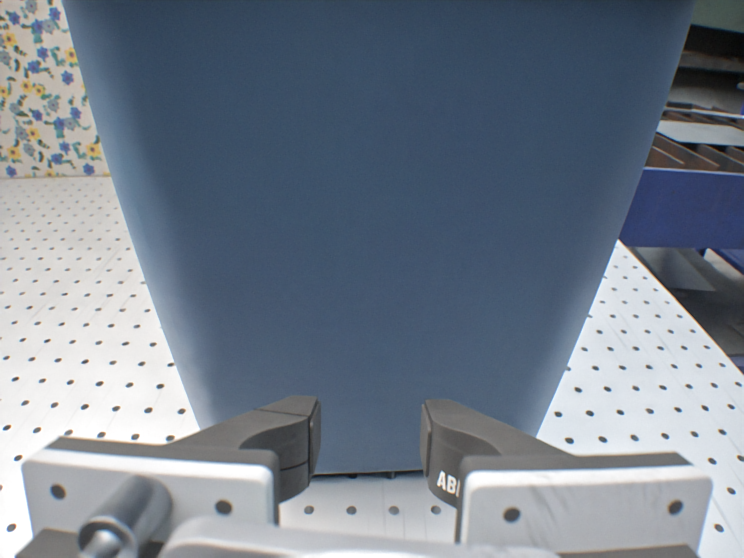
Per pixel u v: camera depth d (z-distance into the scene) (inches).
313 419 5.20
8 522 9.86
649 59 6.35
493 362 9.42
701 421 13.15
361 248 7.76
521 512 2.86
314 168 6.96
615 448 12.38
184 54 5.94
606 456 3.19
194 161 6.76
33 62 26.51
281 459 4.75
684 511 2.87
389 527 10.44
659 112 7.15
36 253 21.17
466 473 3.05
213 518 2.31
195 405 10.21
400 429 10.39
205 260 7.69
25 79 27.01
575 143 6.97
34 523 2.89
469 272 8.17
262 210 7.27
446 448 4.84
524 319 8.85
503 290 8.43
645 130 7.11
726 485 11.17
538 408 10.58
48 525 2.89
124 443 3.19
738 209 39.55
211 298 8.12
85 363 15.04
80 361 14.87
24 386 13.73
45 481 2.85
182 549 2.14
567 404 13.84
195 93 6.23
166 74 6.06
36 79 27.06
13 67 26.59
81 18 5.81
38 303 17.63
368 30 5.95
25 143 29.14
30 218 24.64
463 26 5.98
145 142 6.59
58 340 15.74
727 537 9.91
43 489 2.86
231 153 6.74
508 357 9.38
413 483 11.47
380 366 9.27
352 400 9.76
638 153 7.34
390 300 8.39
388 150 6.88
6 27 25.33
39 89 27.39
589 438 12.71
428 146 6.88
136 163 6.83
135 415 13.03
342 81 6.29
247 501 2.85
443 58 6.20
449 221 7.59
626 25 6.03
